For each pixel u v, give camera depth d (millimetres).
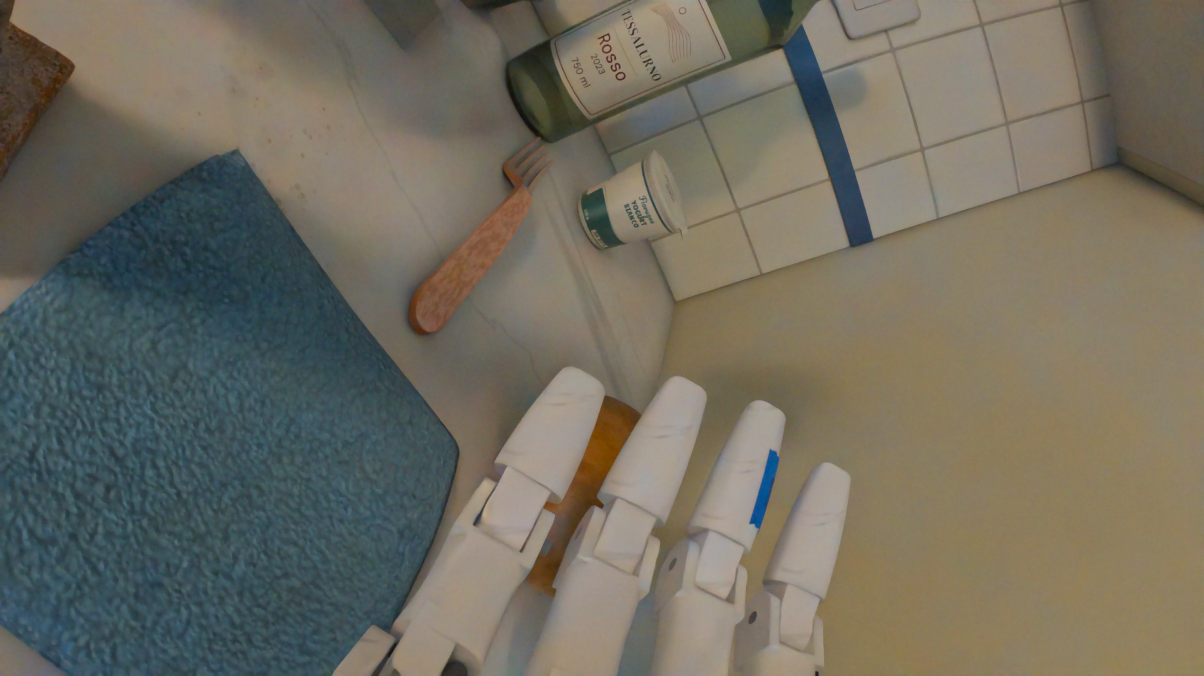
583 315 368
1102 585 146
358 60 220
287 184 171
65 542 75
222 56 150
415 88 258
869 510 255
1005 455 231
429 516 183
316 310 162
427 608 66
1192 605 108
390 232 217
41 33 85
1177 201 280
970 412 268
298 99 182
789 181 495
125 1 112
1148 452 172
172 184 119
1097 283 280
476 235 247
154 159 123
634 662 244
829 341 399
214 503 114
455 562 75
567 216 391
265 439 133
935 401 291
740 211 523
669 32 309
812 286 483
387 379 186
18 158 82
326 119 195
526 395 278
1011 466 223
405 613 66
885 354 352
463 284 238
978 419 261
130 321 103
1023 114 390
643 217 388
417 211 237
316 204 182
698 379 444
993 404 262
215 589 105
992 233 402
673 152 509
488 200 296
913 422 288
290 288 152
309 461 144
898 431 289
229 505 118
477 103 314
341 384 163
